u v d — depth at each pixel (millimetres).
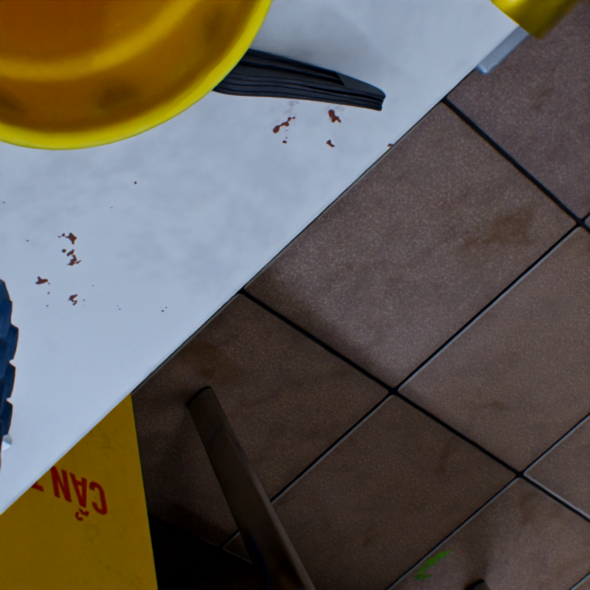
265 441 2056
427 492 2242
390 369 2059
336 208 1856
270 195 645
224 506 2104
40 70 486
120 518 1352
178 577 2159
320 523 2198
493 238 1981
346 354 2012
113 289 645
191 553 2138
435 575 2372
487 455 2242
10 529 1241
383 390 2078
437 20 621
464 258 1984
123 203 620
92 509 1331
